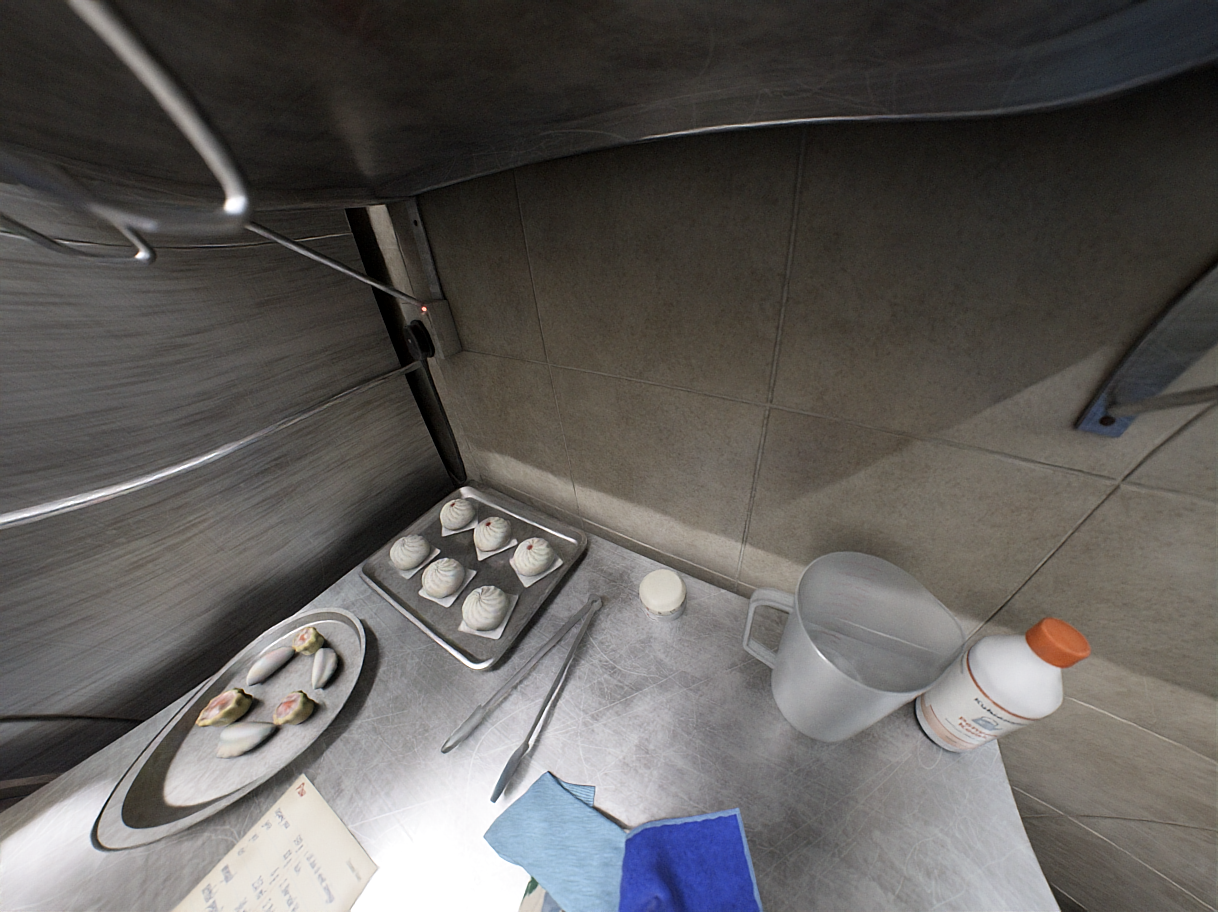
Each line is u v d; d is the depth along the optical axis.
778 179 0.241
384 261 0.530
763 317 0.300
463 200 0.387
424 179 0.382
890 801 0.284
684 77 0.195
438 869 0.254
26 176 0.065
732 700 0.379
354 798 0.291
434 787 0.304
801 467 0.358
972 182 0.187
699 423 0.394
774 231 0.261
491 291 0.444
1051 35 0.140
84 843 0.287
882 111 0.183
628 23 0.133
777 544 0.430
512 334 0.467
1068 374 0.208
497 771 0.320
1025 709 0.237
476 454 0.708
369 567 0.532
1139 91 0.145
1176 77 0.139
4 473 0.284
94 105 0.178
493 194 0.364
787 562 0.438
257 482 0.428
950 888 0.238
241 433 0.402
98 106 0.178
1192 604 0.236
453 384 0.612
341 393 0.505
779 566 0.449
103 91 0.165
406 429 0.633
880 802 0.285
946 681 0.307
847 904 0.234
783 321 0.295
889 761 0.312
